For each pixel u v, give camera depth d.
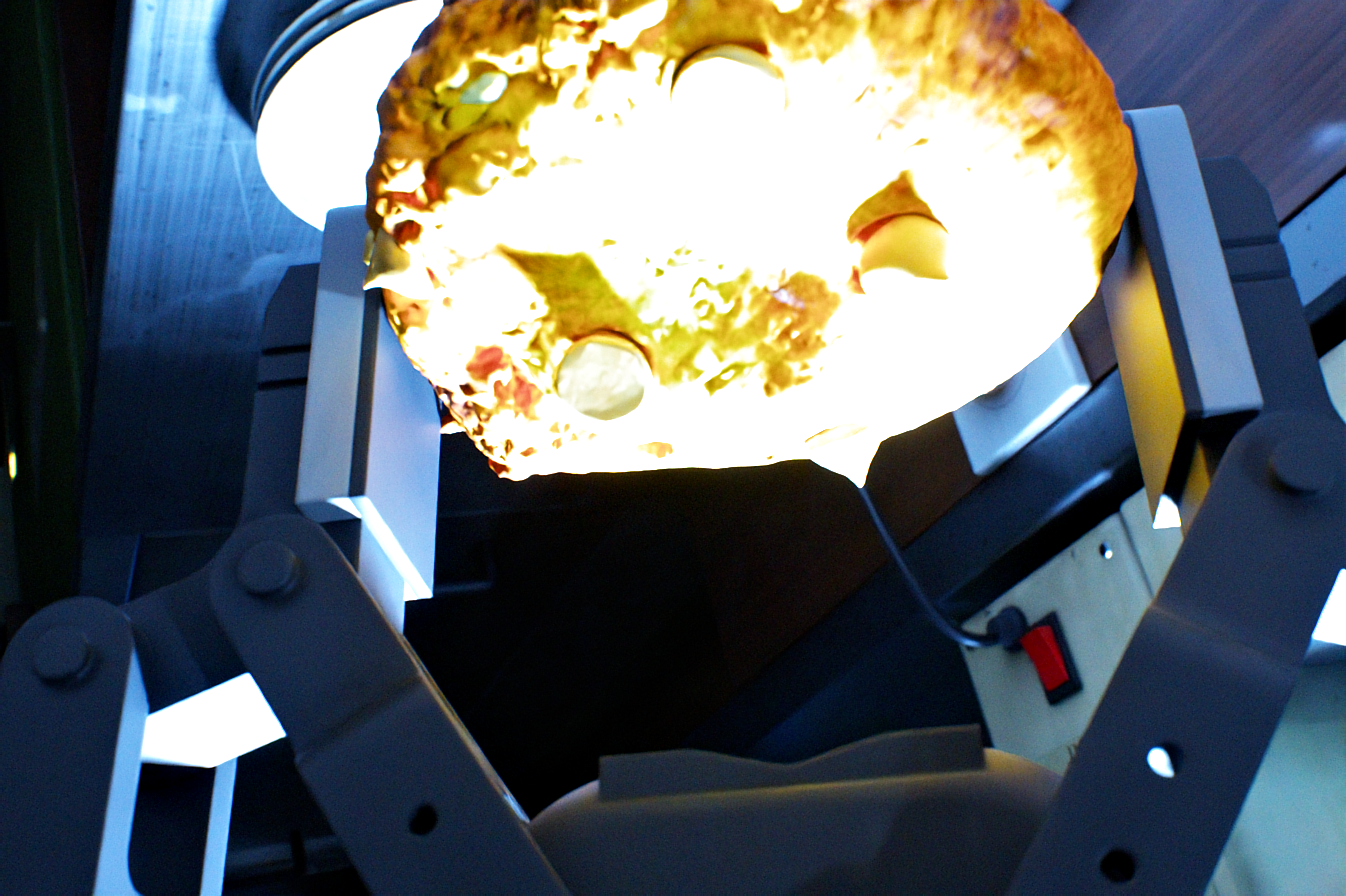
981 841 0.117
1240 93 0.564
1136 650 0.117
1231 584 0.124
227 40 0.543
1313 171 0.536
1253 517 0.126
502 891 0.114
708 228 0.133
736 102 0.122
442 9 0.127
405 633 1.191
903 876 0.116
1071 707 0.677
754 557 0.925
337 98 0.549
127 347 0.704
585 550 1.126
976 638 0.696
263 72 0.534
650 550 1.155
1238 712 0.113
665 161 0.128
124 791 0.130
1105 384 0.638
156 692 0.137
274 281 0.685
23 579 1.691
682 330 0.139
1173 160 0.147
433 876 0.115
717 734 0.983
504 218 0.132
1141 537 0.631
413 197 0.134
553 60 0.124
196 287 0.675
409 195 0.134
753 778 0.123
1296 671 0.116
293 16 0.541
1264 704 0.113
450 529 1.029
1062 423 0.663
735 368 0.140
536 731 1.541
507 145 0.128
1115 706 0.115
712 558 0.976
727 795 0.122
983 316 0.146
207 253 0.654
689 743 1.022
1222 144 0.573
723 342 0.139
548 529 1.072
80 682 0.133
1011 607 0.708
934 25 0.122
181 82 0.557
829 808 0.120
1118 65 0.621
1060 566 0.679
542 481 0.954
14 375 1.627
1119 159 0.138
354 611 0.133
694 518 0.997
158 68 0.548
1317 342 0.567
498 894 0.114
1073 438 0.657
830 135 0.127
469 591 1.038
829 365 0.141
